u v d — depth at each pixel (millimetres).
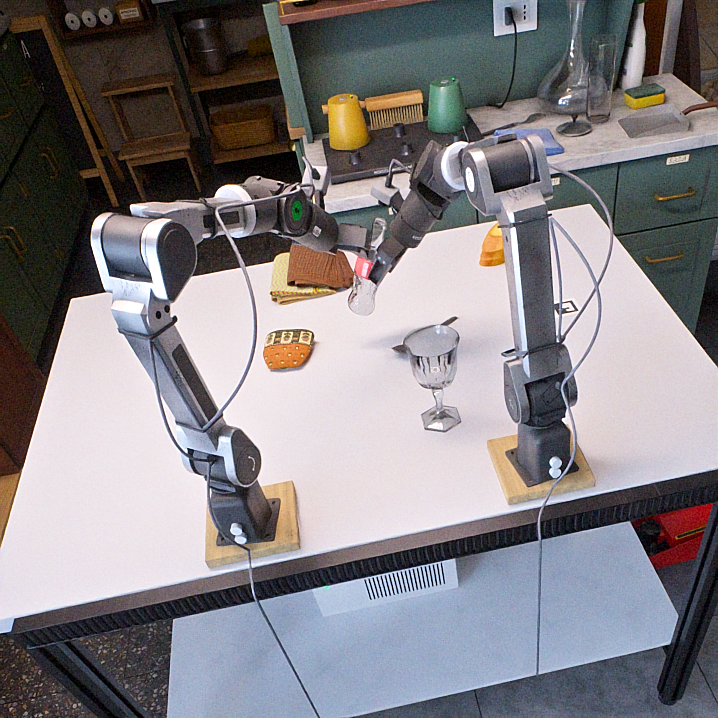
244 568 1020
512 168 826
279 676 1619
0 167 2852
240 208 838
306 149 1885
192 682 1628
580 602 1682
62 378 1372
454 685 1566
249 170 4150
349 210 1707
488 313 1394
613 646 1597
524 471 1066
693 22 2129
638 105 1863
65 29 3484
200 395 851
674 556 1967
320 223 987
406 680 1585
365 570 1036
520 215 823
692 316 2156
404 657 1624
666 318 1331
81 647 1157
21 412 2437
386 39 1814
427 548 1027
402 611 1709
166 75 3789
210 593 1007
